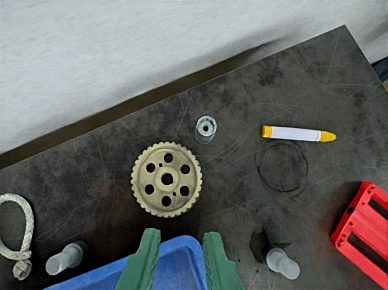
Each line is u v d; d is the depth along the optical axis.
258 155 0.354
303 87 0.380
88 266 0.316
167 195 0.326
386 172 0.353
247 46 0.460
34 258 0.316
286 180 0.347
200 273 0.268
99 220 0.329
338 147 0.360
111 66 0.333
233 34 0.397
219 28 0.363
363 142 0.362
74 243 0.304
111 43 0.291
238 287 0.103
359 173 0.352
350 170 0.353
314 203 0.341
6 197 0.324
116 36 0.284
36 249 0.319
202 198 0.339
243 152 0.355
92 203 0.334
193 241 0.275
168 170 0.324
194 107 0.368
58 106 0.365
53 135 0.445
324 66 0.389
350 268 0.323
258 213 0.336
